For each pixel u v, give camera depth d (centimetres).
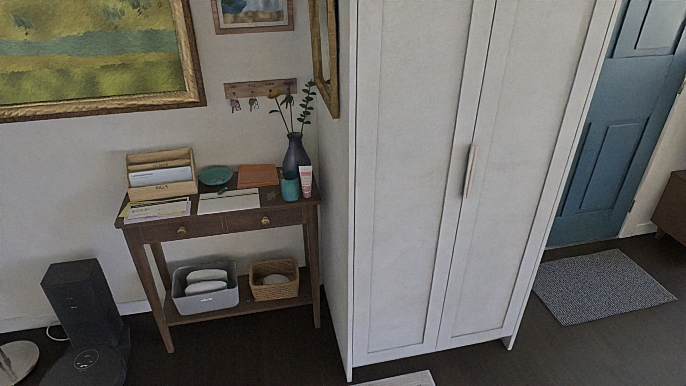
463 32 118.6
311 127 192.9
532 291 239.0
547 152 147.5
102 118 171.4
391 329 180.0
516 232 165.2
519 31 122.0
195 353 205.3
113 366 188.4
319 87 158.4
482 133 136.9
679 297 233.9
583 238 273.1
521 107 135.6
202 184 184.5
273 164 195.2
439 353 205.0
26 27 146.9
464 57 122.6
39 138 170.2
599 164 242.8
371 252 153.7
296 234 222.7
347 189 139.3
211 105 178.1
